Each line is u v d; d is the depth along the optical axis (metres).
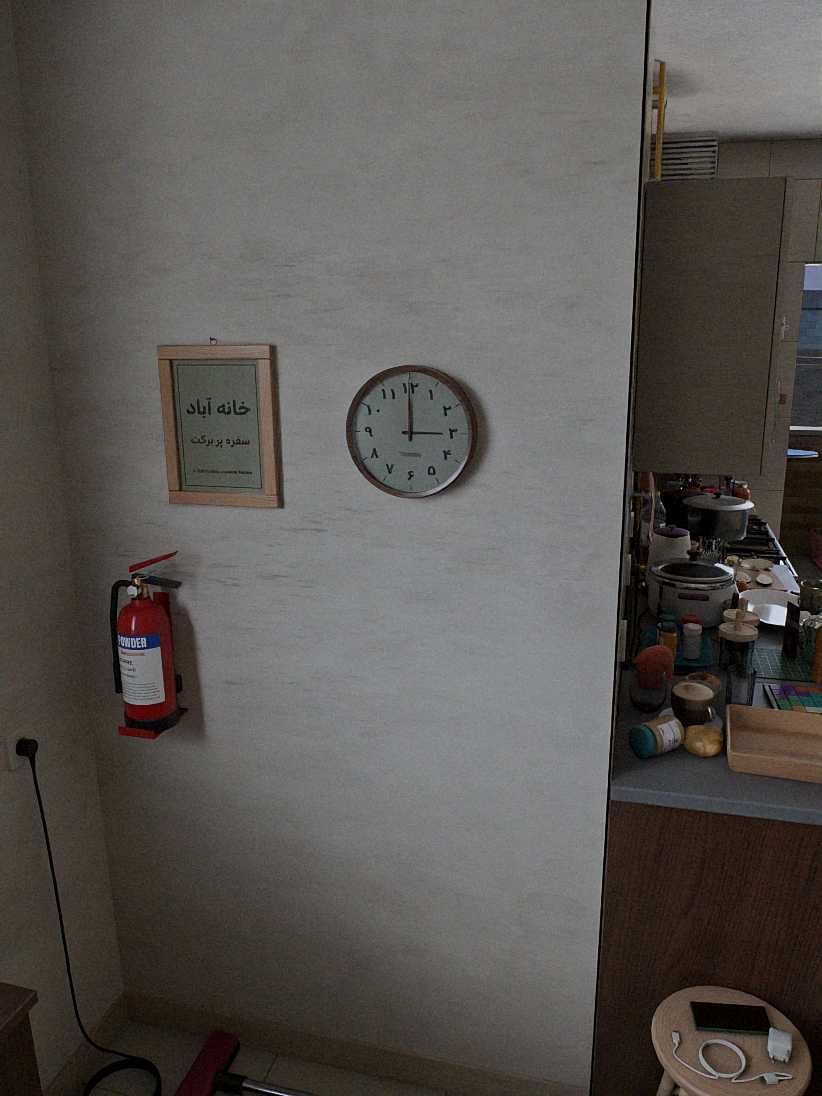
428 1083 2.085
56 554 1.932
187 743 2.030
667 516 4.044
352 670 1.866
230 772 2.019
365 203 1.611
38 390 1.843
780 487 4.654
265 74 1.599
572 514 1.656
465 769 1.855
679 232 2.029
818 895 1.718
